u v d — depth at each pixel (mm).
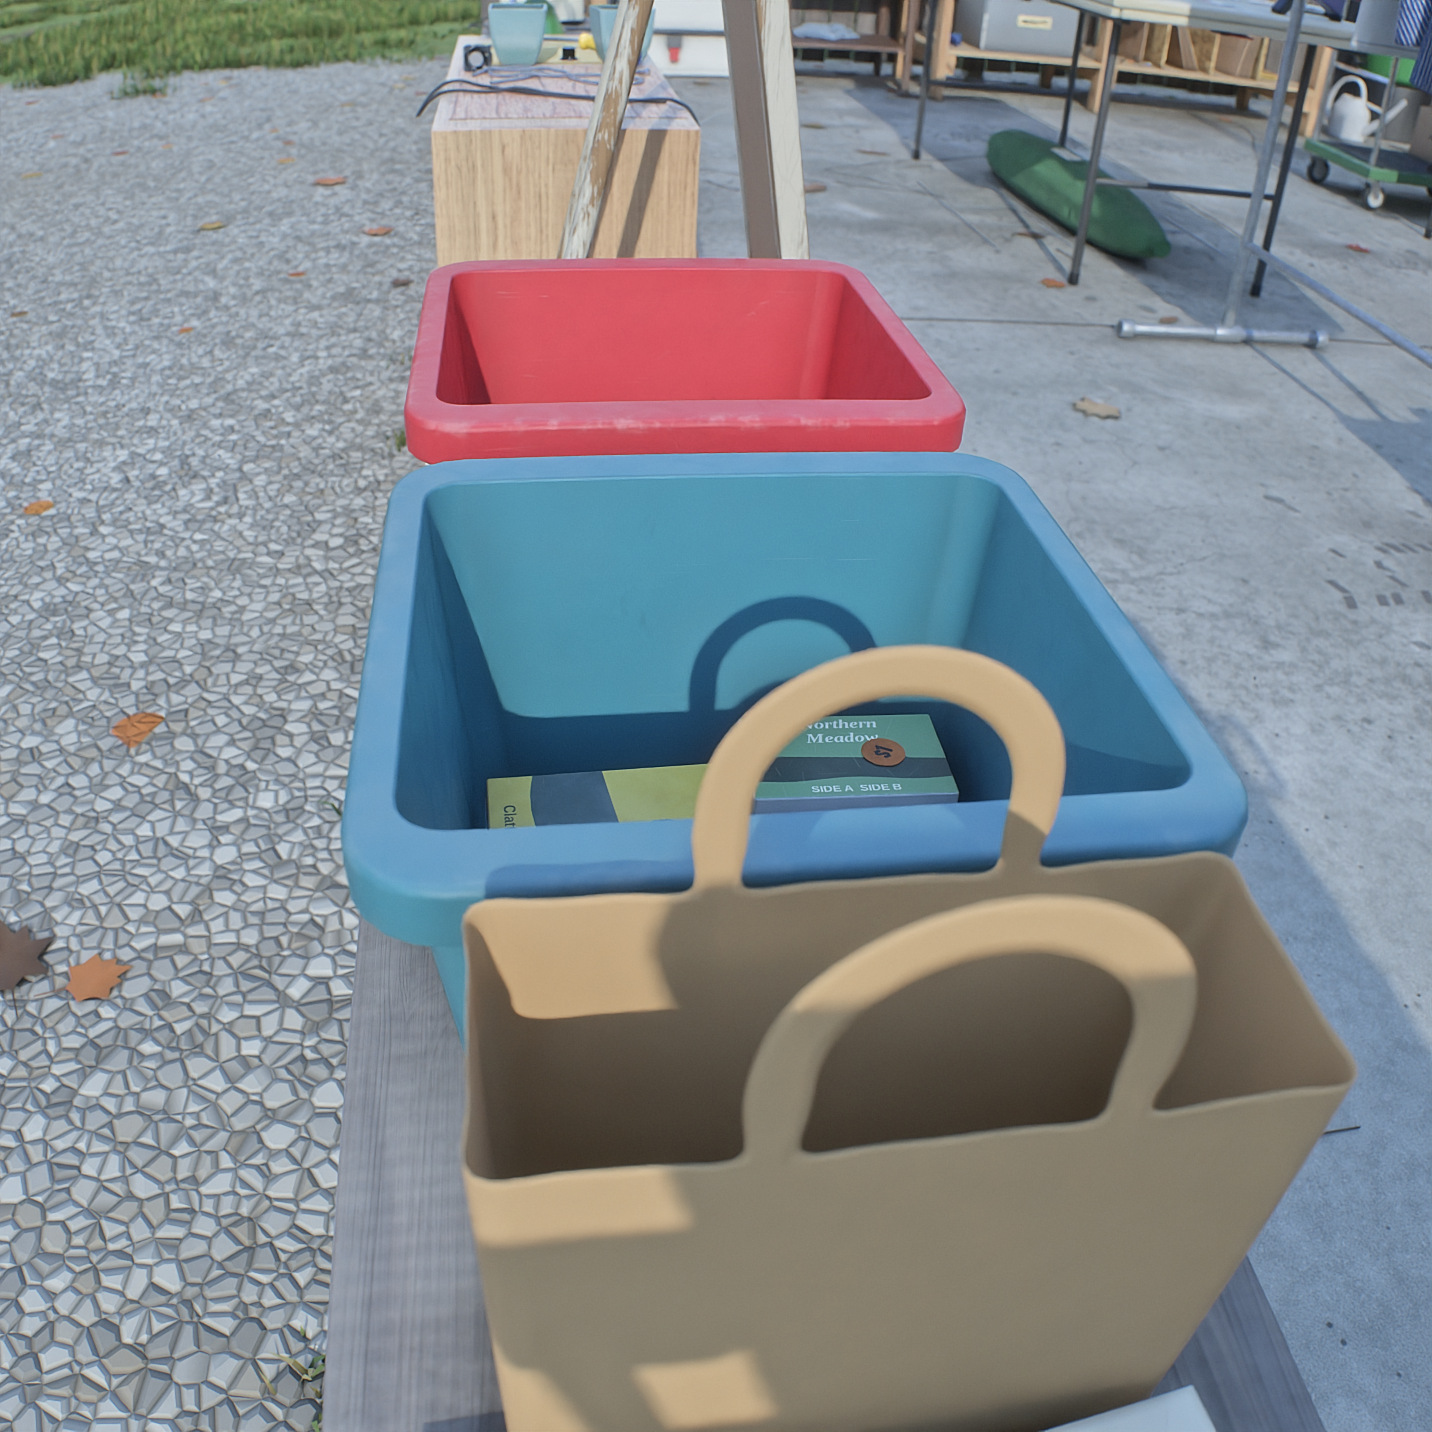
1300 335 2822
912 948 268
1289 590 1873
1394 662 1725
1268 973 381
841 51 5788
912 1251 350
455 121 1448
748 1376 387
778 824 441
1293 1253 979
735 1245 334
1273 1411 464
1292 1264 970
